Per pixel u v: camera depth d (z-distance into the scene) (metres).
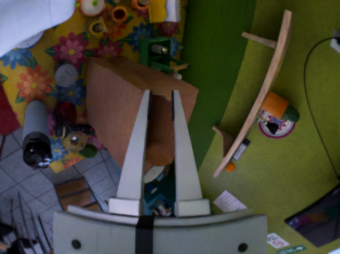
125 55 0.496
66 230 0.054
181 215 0.074
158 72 0.378
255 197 0.794
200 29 0.636
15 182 0.861
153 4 0.398
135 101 0.238
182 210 0.076
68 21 0.274
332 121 0.311
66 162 0.551
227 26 0.525
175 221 0.074
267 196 0.711
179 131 0.110
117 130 0.325
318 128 0.379
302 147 0.467
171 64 0.695
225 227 0.061
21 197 0.944
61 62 0.321
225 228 0.060
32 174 1.035
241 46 0.529
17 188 0.896
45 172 1.172
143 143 0.103
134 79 0.281
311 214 0.331
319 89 0.329
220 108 0.776
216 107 0.794
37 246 1.411
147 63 0.524
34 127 0.236
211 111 0.834
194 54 0.744
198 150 1.071
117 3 0.338
